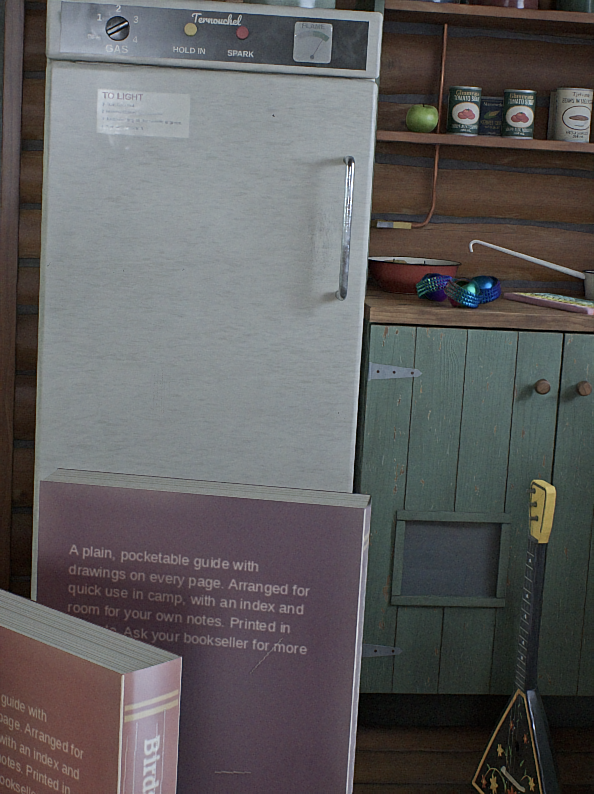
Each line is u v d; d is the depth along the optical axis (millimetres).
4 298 3322
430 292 3075
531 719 2607
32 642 476
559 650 3104
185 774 604
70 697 466
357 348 2750
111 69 2620
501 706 3182
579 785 2912
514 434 3017
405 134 3081
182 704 599
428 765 2969
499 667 3096
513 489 3036
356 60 2673
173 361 2716
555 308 3119
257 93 2653
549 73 3372
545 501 2562
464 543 3519
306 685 591
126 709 453
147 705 458
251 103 2655
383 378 2967
